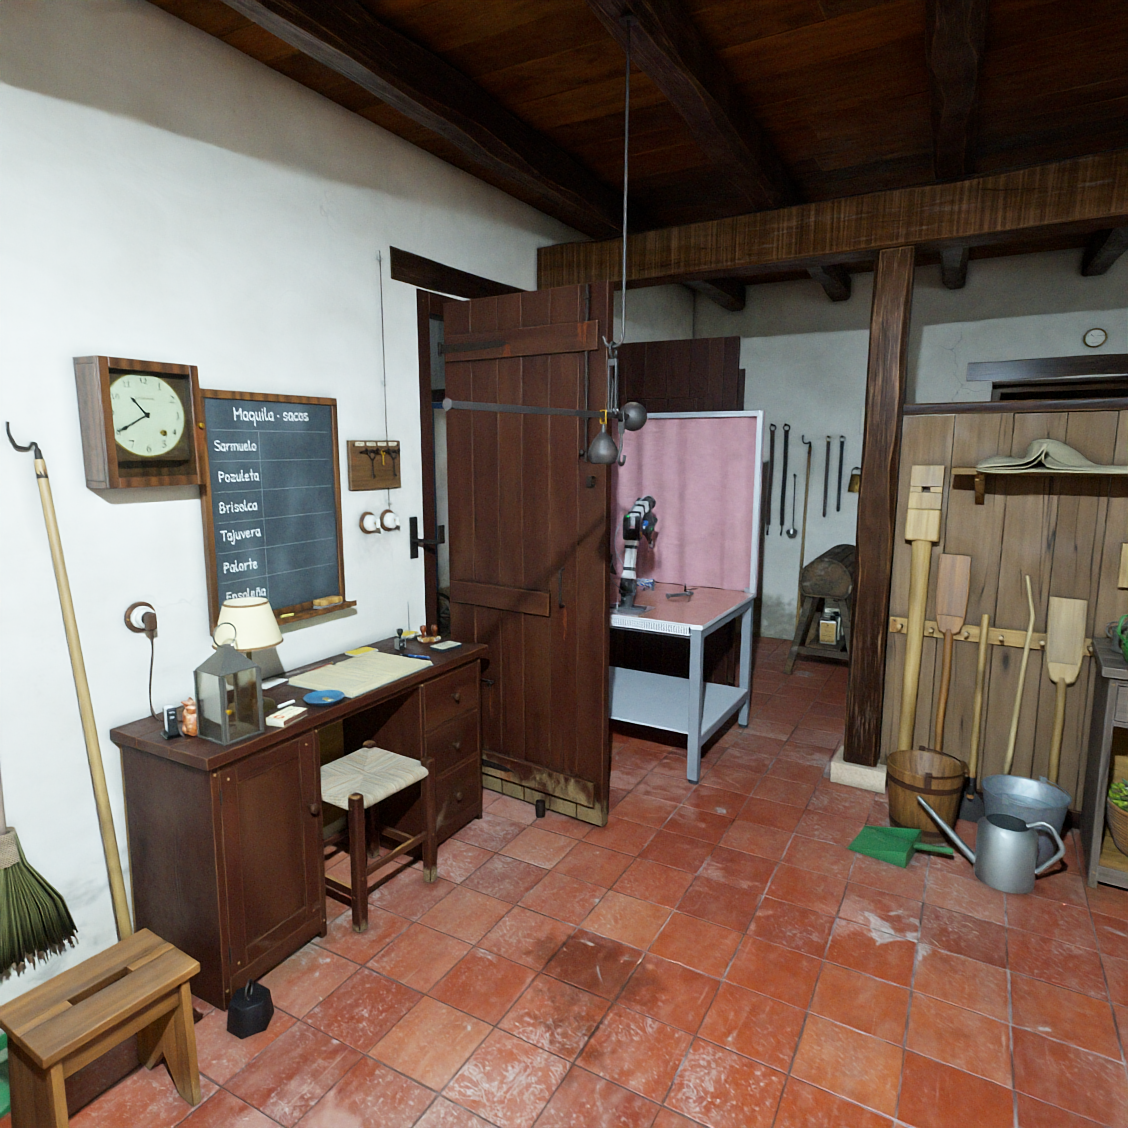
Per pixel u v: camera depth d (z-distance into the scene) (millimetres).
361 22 2148
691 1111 1875
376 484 3141
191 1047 1885
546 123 3010
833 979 2327
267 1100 1910
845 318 5754
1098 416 3021
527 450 3166
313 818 2432
